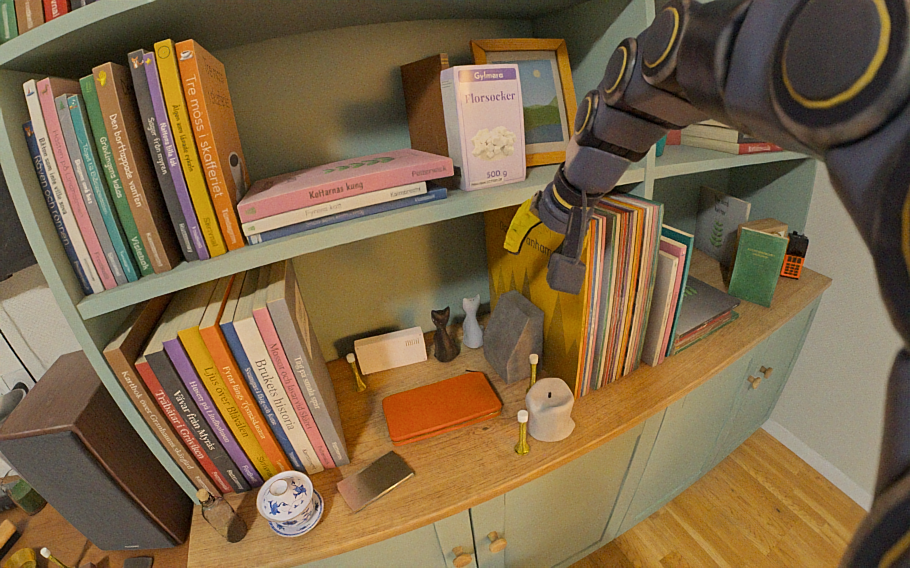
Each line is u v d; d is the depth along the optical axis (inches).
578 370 22.64
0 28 6.92
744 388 30.43
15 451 12.24
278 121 22.22
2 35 7.09
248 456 19.13
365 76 23.00
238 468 18.89
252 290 18.23
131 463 16.78
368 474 20.18
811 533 28.49
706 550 31.83
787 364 36.16
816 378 35.27
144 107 11.31
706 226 39.47
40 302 20.18
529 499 22.24
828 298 32.49
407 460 21.24
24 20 7.33
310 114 22.80
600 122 8.74
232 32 16.14
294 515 16.14
